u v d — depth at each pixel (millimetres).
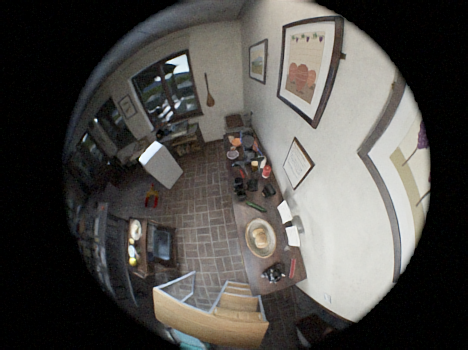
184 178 2137
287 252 698
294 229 636
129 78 639
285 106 628
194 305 741
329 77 213
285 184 919
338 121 286
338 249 322
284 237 761
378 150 148
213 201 1862
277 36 299
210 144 2702
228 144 1384
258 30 393
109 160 1555
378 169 157
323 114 350
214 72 1327
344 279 207
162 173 1679
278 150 933
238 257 1343
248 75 1169
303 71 326
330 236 396
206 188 2006
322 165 444
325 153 408
